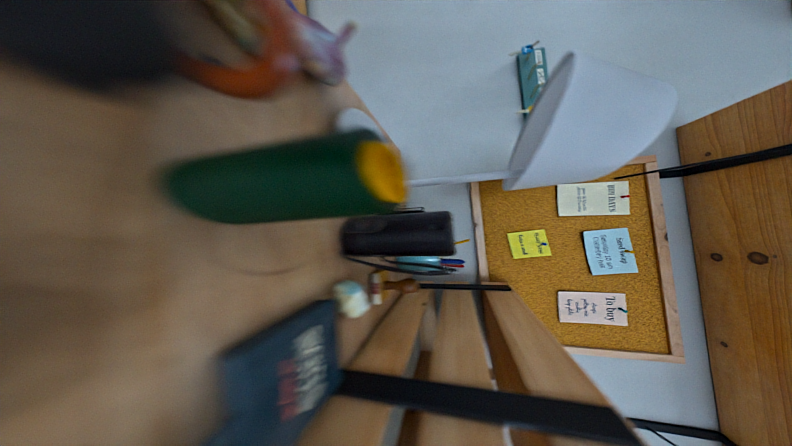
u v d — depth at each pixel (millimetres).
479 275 422
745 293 284
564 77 161
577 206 374
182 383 73
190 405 75
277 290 115
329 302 135
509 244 405
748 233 275
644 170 350
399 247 168
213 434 69
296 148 56
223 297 89
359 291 162
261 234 109
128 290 64
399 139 477
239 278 96
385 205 71
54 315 52
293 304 125
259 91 70
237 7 95
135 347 64
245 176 60
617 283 360
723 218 299
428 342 405
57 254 53
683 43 348
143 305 66
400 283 229
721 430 328
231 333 90
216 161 65
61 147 55
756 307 275
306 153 54
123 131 66
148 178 70
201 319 80
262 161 58
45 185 52
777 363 261
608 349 360
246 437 78
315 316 121
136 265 66
